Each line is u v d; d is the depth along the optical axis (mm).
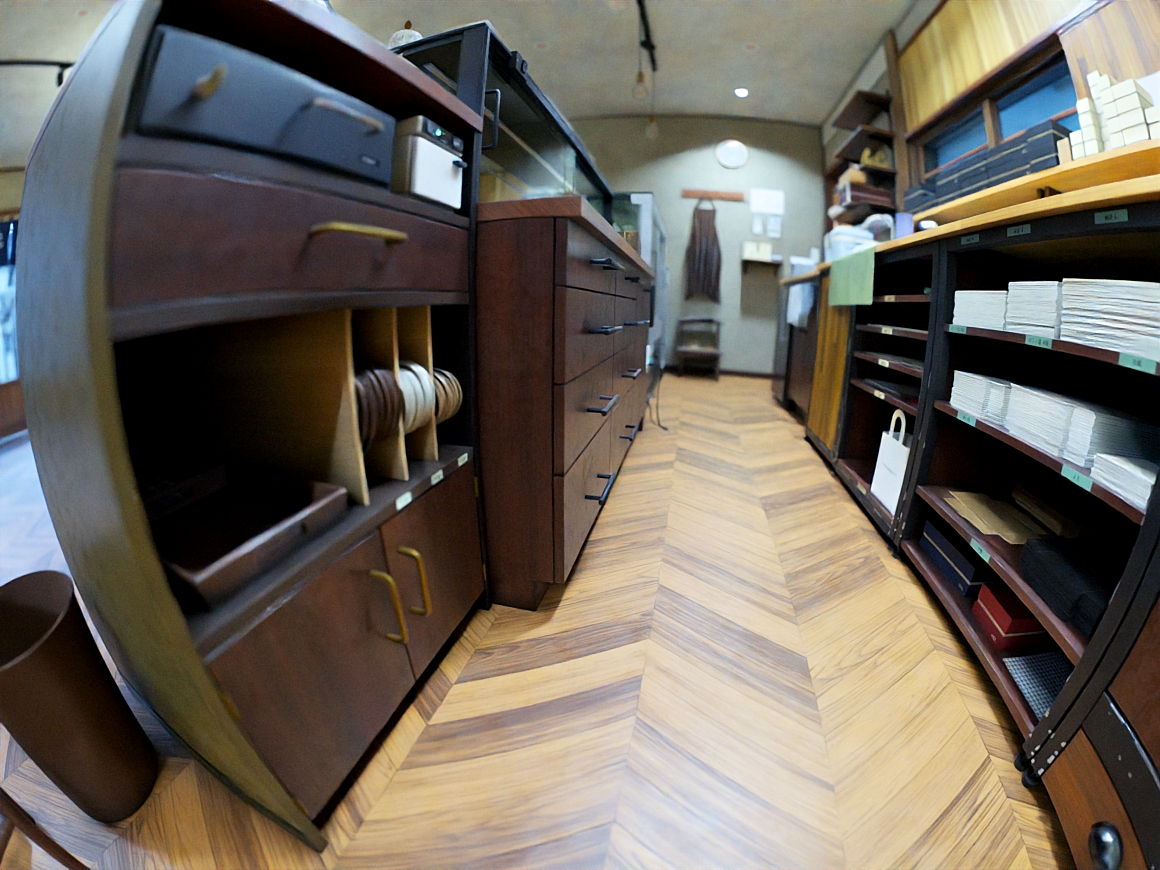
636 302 1535
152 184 170
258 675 300
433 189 534
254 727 282
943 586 768
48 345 181
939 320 837
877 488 1210
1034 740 337
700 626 811
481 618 819
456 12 1815
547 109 969
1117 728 187
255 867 259
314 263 353
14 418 1604
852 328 1449
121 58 95
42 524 758
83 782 169
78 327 151
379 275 454
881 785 419
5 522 657
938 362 850
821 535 1151
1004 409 646
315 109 297
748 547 1102
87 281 141
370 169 399
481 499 786
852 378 1467
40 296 175
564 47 2349
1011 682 465
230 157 228
